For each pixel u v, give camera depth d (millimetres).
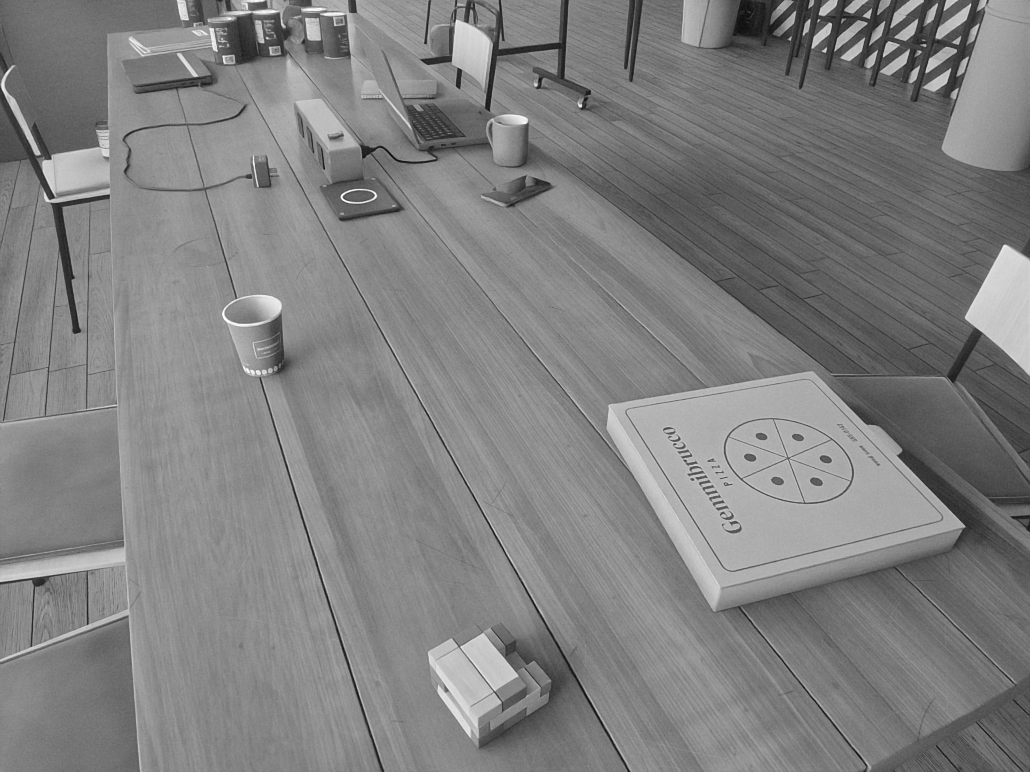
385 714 675
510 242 1426
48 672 995
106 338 2478
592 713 681
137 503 872
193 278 1294
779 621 764
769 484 865
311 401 1032
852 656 732
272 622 749
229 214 1502
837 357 2488
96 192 2308
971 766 1393
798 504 840
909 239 3226
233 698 682
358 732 661
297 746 648
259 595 775
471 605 773
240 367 1090
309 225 1467
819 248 3127
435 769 636
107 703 964
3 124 3632
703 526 812
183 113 2011
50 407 2186
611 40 6021
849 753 653
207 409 1013
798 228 3277
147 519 853
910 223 3360
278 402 1028
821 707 689
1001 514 888
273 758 639
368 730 663
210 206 1536
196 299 1239
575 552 832
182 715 667
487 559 821
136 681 692
